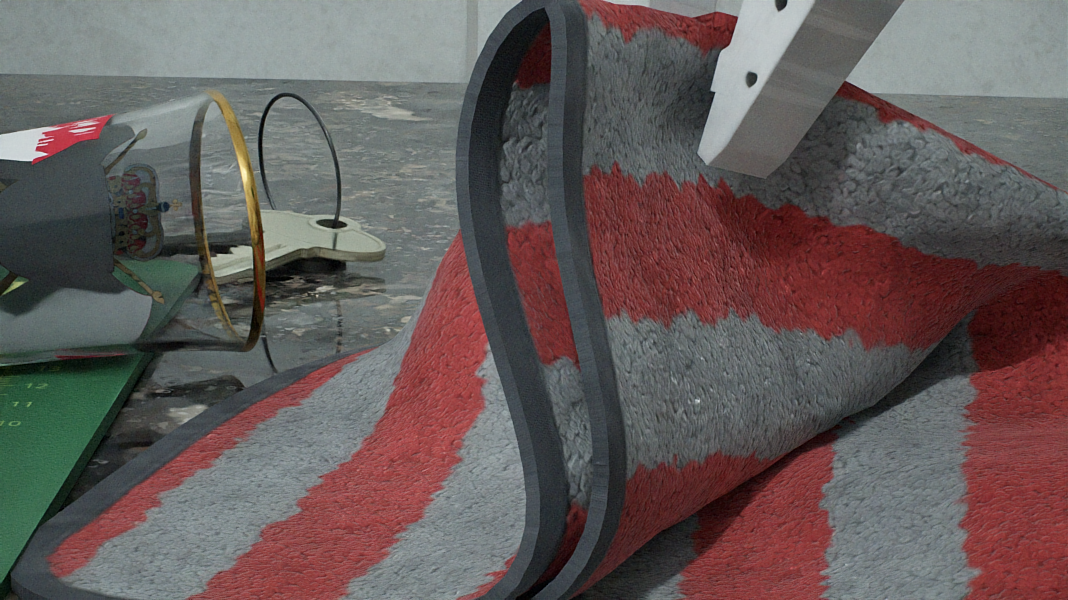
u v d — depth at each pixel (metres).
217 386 0.415
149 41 0.710
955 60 0.694
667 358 0.319
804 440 0.357
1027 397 0.383
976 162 0.358
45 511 0.345
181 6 0.707
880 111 0.351
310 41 0.707
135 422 0.395
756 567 0.328
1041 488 0.322
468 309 0.392
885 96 0.686
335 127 0.634
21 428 0.381
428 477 0.361
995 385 0.387
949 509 0.324
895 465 0.341
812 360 0.357
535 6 0.306
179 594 0.318
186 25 0.708
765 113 0.333
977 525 0.318
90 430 0.381
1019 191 0.361
